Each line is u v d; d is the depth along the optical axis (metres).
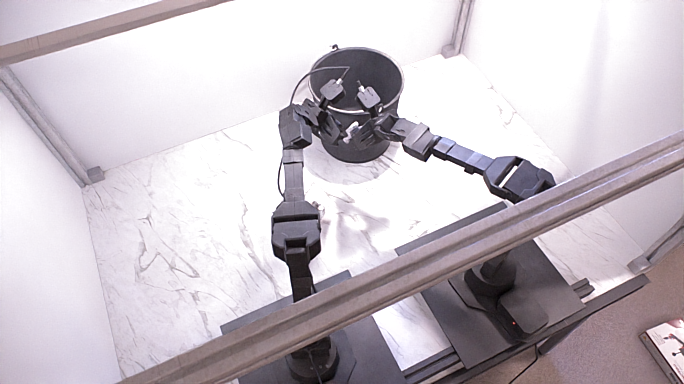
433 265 0.595
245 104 1.706
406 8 1.692
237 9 1.412
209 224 1.535
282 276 1.433
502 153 1.671
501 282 1.275
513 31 1.628
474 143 1.697
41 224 1.161
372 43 1.748
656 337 2.159
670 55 1.154
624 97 1.318
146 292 1.413
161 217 1.552
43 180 1.295
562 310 1.315
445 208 1.553
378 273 0.590
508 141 1.699
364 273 0.591
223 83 1.594
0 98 1.225
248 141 1.718
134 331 1.350
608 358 2.184
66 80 1.349
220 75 1.564
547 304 1.325
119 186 1.621
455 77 1.877
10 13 1.159
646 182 0.690
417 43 1.851
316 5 1.520
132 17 0.844
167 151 1.700
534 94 1.648
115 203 1.584
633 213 1.441
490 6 1.688
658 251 1.367
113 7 1.254
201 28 1.408
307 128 1.107
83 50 1.305
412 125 1.154
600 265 1.436
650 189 1.352
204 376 0.527
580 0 1.332
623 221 1.490
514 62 1.682
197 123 1.676
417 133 1.135
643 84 1.250
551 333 1.331
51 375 0.916
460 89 1.842
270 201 1.578
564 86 1.507
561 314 1.309
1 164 1.073
